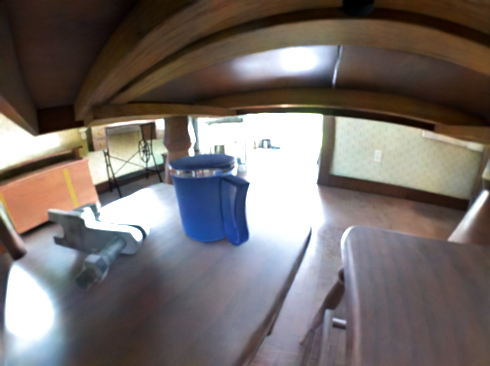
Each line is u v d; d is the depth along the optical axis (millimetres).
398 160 1125
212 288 135
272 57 258
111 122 339
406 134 1011
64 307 79
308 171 2144
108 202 1313
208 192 174
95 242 151
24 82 94
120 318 91
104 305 98
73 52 113
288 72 340
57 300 81
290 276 147
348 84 357
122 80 171
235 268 160
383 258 141
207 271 156
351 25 66
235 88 525
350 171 1429
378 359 51
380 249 156
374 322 79
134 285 128
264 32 97
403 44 62
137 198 333
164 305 113
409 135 996
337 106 441
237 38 107
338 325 240
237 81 436
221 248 191
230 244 198
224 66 308
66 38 82
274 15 83
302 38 100
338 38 88
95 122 270
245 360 76
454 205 814
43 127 248
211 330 96
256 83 459
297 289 547
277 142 4206
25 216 582
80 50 117
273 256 175
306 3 61
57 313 70
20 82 77
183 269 157
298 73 339
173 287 133
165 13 74
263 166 2432
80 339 60
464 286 57
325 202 1249
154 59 136
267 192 1492
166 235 212
